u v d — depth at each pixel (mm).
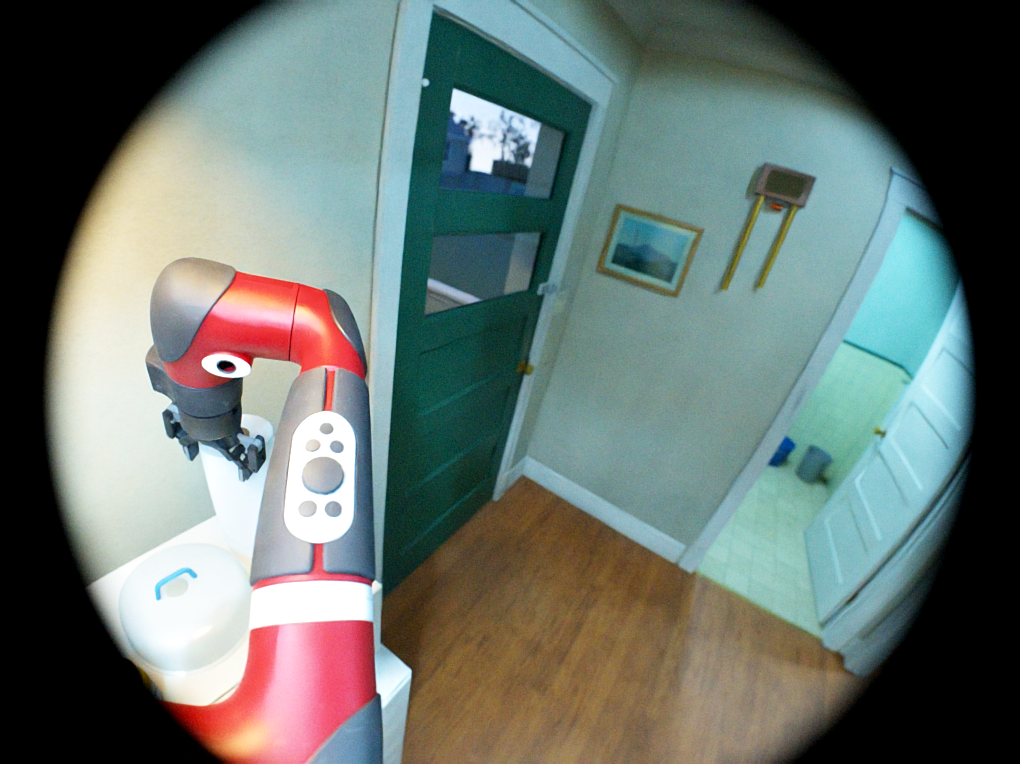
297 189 694
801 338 1604
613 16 1251
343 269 861
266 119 590
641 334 1975
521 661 1648
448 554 2041
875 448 2238
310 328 389
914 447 1863
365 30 643
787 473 3384
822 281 1494
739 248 1590
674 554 2266
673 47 1466
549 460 2549
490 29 851
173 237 556
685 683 1673
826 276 1481
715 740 1461
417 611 1747
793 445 3388
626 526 2381
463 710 1435
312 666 231
